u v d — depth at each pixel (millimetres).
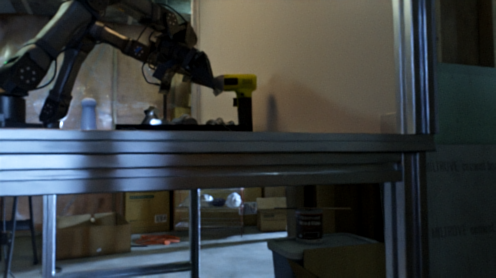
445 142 1857
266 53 1214
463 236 1786
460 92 1942
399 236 579
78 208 3980
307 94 963
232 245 3350
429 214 1740
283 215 3955
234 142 479
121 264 2788
